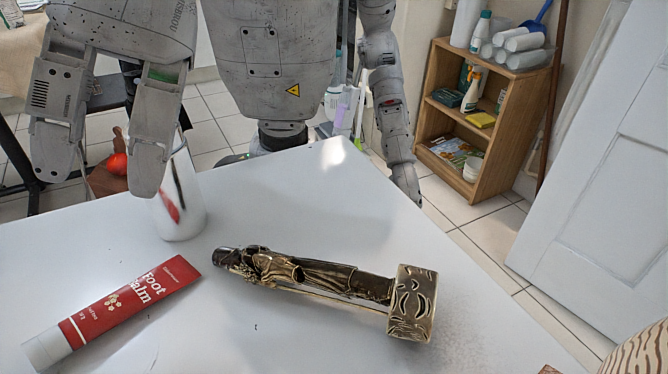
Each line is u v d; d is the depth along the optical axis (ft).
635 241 3.459
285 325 0.986
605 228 3.631
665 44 2.747
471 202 5.622
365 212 1.338
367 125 6.705
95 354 0.912
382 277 0.946
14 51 3.723
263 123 2.146
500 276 4.641
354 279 0.940
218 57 1.860
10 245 1.175
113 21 0.752
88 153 6.489
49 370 0.880
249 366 0.899
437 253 1.196
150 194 0.871
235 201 1.366
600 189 3.532
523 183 5.783
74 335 0.873
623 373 0.473
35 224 1.249
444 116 6.413
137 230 1.240
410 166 2.039
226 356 0.917
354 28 7.045
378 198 1.401
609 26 3.921
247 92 1.943
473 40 4.822
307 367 0.901
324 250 1.193
